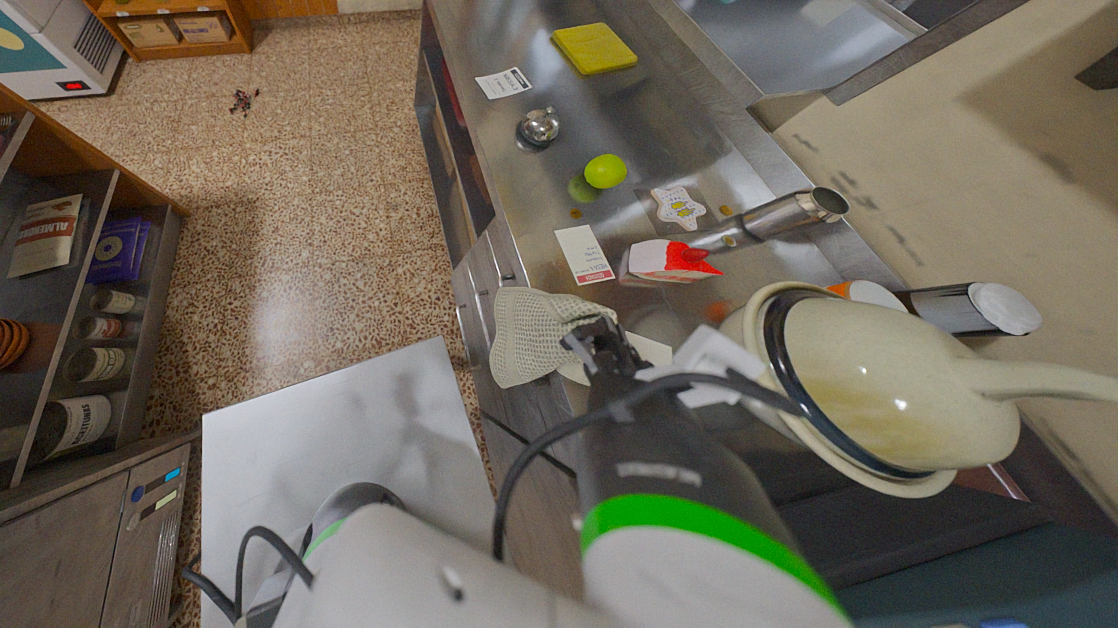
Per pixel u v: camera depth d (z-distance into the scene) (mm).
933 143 451
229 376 1208
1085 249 361
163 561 851
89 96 1869
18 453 730
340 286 1384
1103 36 339
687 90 762
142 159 1668
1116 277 347
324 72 2033
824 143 560
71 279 922
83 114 1802
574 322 394
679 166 650
